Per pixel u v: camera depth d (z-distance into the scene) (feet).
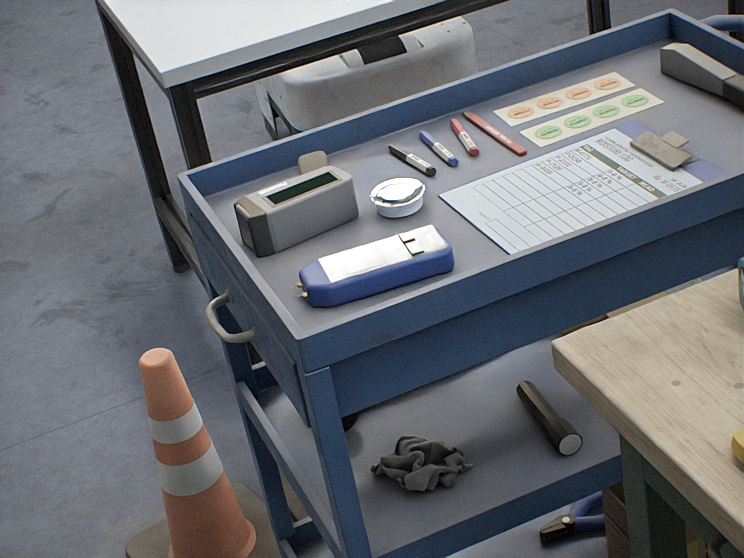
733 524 4.097
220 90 8.755
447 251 5.664
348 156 6.739
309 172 6.219
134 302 11.415
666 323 4.931
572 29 14.568
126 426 9.998
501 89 6.998
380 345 5.390
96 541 9.004
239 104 14.364
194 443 8.128
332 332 5.272
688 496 4.322
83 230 12.611
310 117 11.670
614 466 6.181
